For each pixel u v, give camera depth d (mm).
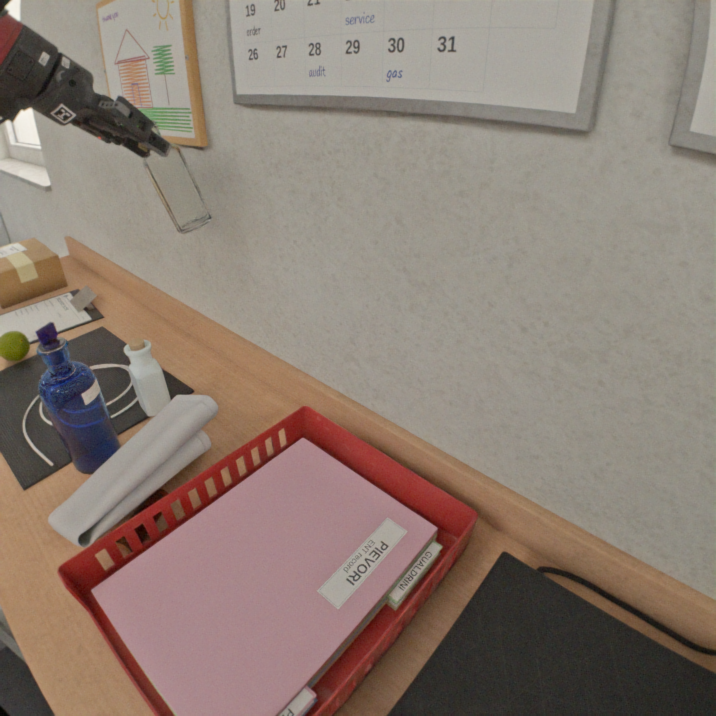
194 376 794
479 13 307
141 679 374
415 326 508
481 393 485
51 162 1172
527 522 495
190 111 599
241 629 398
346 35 389
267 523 501
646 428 374
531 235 374
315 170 509
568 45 280
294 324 672
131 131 498
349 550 474
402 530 497
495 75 322
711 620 378
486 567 491
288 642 390
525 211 368
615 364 371
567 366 403
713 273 292
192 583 435
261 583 439
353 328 583
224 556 463
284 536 487
